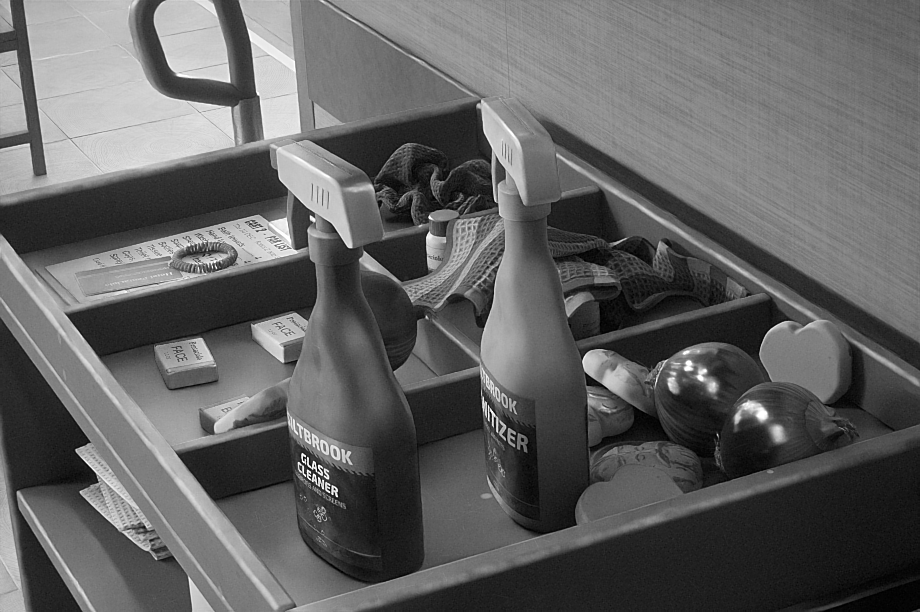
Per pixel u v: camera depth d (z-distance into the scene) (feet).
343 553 4.624
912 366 5.043
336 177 4.336
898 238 5.259
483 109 4.658
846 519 4.708
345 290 4.463
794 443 4.689
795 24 5.459
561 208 6.159
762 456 4.701
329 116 8.654
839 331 5.180
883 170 5.252
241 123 8.010
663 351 5.382
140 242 6.406
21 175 16.298
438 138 6.851
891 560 4.808
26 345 5.896
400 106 7.884
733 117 5.835
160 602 6.009
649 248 5.977
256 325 5.719
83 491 6.546
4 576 11.066
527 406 4.639
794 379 5.255
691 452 4.937
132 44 19.103
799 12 5.431
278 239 6.323
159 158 16.465
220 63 18.478
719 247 5.724
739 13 5.689
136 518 6.240
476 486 4.980
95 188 6.416
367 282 5.289
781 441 4.688
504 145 4.550
